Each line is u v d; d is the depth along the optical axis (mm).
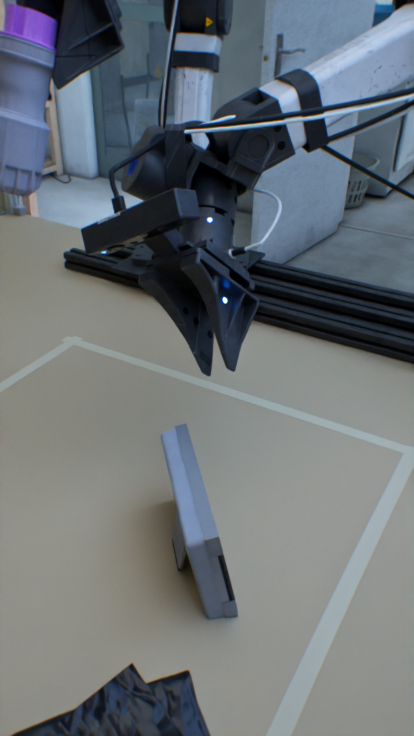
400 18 669
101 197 4386
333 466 749
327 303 1041
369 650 558
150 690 505
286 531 664
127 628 569
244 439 787
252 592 601
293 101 652
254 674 537
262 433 798
